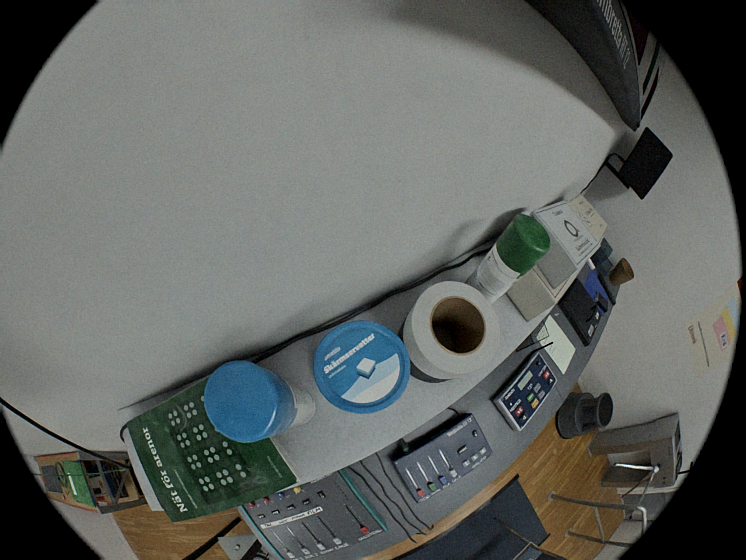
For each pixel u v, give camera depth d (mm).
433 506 428
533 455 1112
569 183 535
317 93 102
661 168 307
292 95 96
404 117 141
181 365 253
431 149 180
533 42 95
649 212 563
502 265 282
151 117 62
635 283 778
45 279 56
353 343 199
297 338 356
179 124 75
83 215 64
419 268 400
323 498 402
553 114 200
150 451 174
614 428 916
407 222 261
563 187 526
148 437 184
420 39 89
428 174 207
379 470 496
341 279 292
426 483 441
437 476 450
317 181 156
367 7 63
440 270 433
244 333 276
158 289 145
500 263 284
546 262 328
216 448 201
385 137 150
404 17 73
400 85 117
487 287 326
